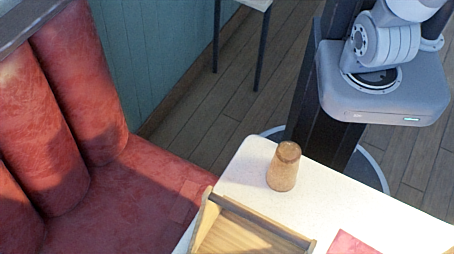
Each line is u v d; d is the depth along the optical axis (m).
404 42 0.955
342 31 1.139
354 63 1.047
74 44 1.119
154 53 1.800
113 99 1.350
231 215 1.073
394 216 1.108
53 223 1.347
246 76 2.346
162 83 1.987
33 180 1.197
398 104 1.040
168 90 2.078
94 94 1.257
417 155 2.130
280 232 0.861
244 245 1.033
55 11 1.027
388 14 0.889
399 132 2.200
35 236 1.245
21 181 1.198
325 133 1.479
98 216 1.365
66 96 1.201
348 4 1.071
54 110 1.149
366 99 1.039
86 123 1.296
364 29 0.966
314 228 1.076
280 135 1.820
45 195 1.258
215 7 2.002
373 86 1.046
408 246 1.066
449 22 2.693
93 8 1.334
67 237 1.322
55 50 1.084
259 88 2.302
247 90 2.289
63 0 1.036
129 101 1.781
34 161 1.152
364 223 1.092
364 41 0.968
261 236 1.048
